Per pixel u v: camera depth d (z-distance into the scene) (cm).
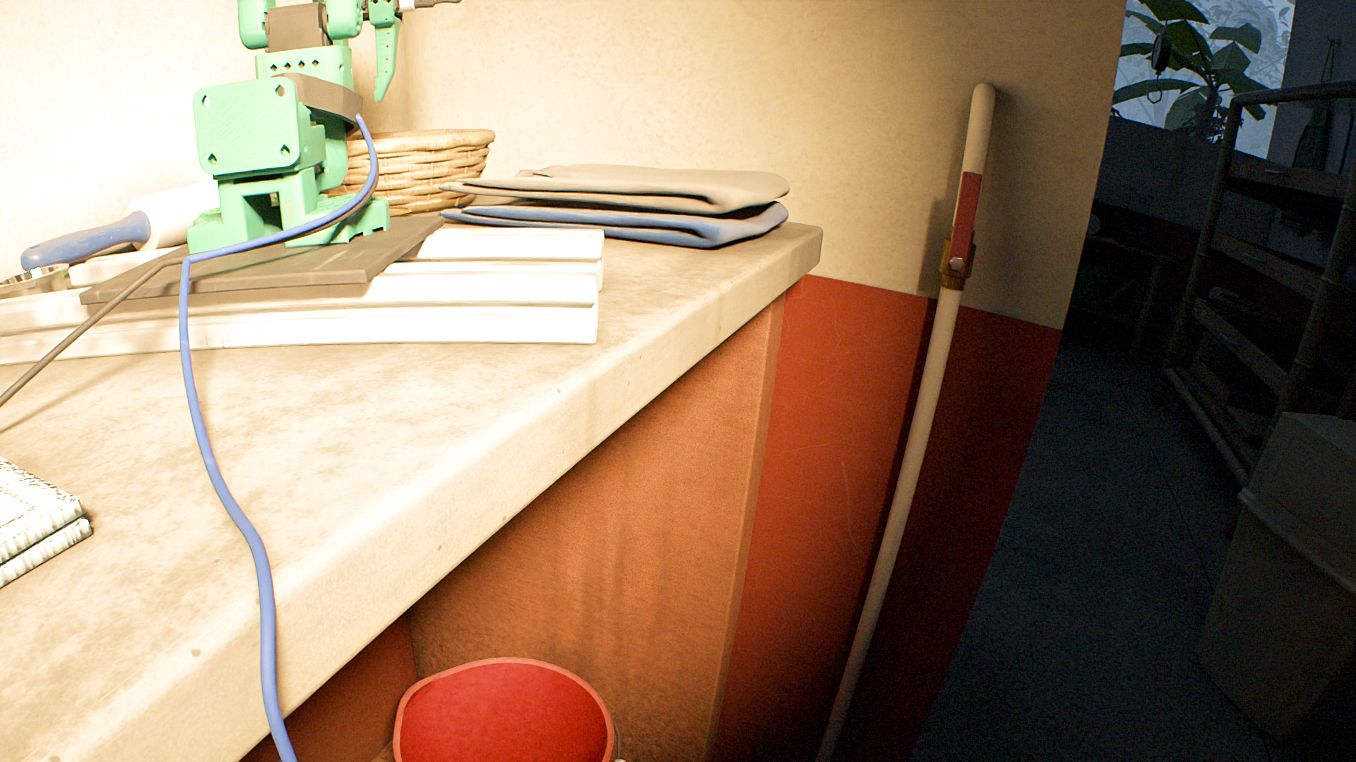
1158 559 174.9
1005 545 178.3
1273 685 115.4
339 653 19.0
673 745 102.5
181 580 16.3
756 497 82.3
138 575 16.4
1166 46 218.3
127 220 51.5
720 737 113.0
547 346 30.5
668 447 78.7
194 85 56.2
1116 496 205.1
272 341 30.5
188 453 21.9
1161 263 304.1
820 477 83.7
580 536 90.7
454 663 116.7
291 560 17.1
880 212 66.0
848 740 101.4
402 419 24.0
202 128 28.0
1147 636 147.0
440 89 79.4
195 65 55.4
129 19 47.5
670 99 69.2
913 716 94.1
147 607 15.3
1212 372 242.0
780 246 53.4
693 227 48.2
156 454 21.9
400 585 20.8
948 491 77.0
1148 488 211.5
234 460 21.5
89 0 43.5
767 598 95.8
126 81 50.0
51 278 39.6
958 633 84.9
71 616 14.9
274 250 32.5
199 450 22.1
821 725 102.4
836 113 62.8
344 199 36.4
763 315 66.5
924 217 64.2
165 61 52.5
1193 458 236.4
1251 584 119.9
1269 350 219.3
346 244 32.8
